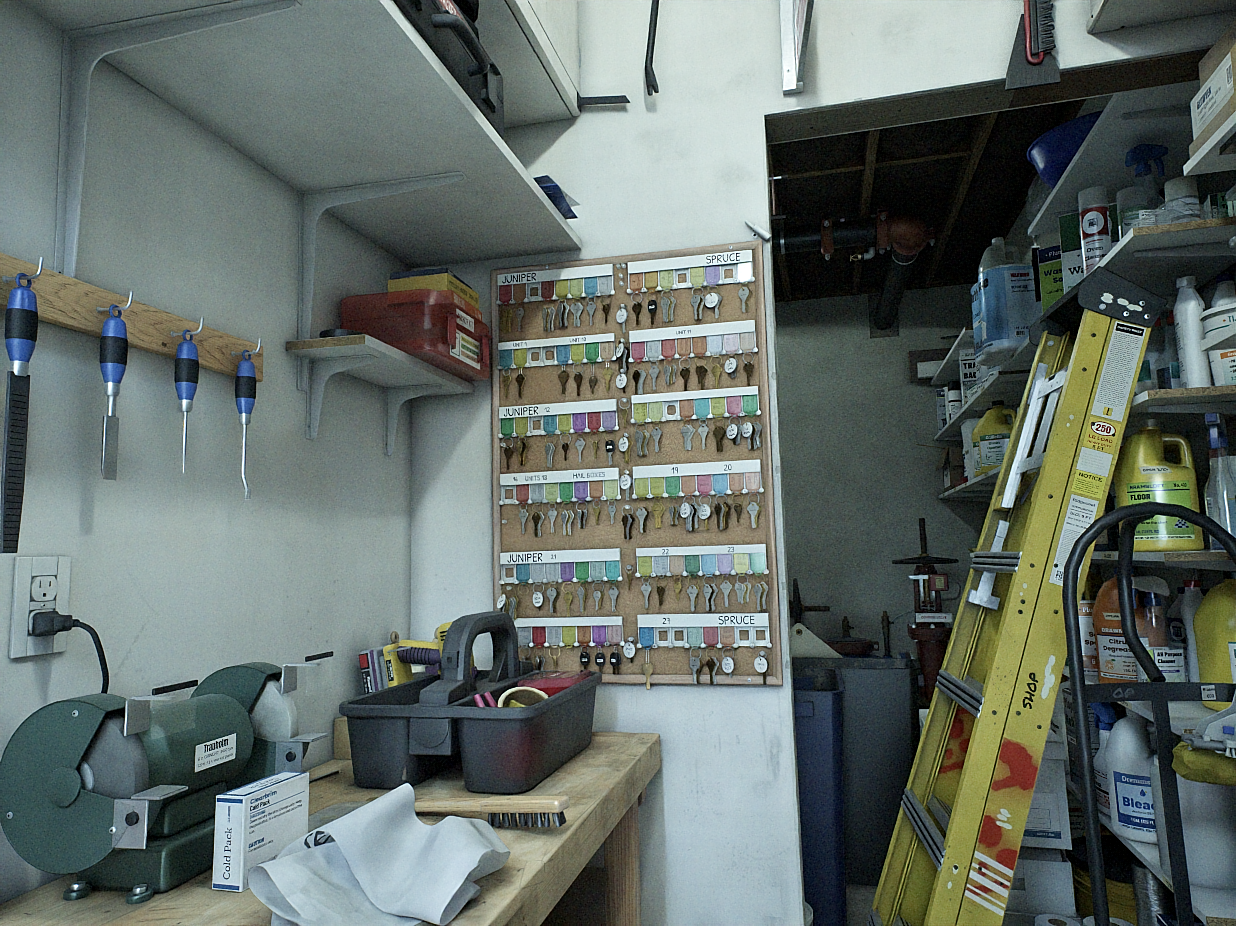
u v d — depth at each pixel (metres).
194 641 1.259
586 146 1.920
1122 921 2.113
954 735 2.196
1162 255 1.882
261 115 1.305
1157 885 2.039
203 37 1.113
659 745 1.713
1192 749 1.581
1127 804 2.064
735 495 1.749
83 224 1.110
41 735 0.927
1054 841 2.202
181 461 1.251
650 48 1.850
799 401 5.245
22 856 0.916
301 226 1.571
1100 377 1.859
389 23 1.089
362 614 1.707
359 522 1.713
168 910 0.917
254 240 1.441
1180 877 1.631
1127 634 1.757
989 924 1.718
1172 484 1.874
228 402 1.355
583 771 1.435
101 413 1.120
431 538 1.908
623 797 1.407
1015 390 3.474
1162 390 1.756
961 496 4.800
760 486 1.736
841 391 5.192
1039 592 1.806
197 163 1.320
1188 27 1.650
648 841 1.726
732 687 1.718
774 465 1.745
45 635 1.010
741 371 1.773
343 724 1.580
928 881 2.190
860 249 4.445
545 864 1.025
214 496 1.314
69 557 1.057
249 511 1.390
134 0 1.042
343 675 1.631
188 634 1.248
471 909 0.889
